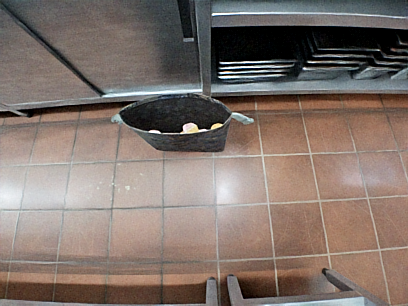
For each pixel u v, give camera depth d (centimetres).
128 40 45.8
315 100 81.8
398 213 67.4
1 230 68.5
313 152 75.0
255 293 61.4
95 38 44.3
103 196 71.7
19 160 76.7
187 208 69.8
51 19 37.9
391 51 52.8
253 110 80.8
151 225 68.3
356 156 74.1
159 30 43.4
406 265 62.2
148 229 68.0
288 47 59.5
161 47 48.9
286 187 71.2
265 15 38.3
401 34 57.2
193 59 54.2
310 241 65.6
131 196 71.5
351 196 69.7
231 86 70.1
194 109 52.9
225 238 66.6
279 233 66.6
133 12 38.3
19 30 37.8
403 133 76.6
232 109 81.2
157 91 70.1
